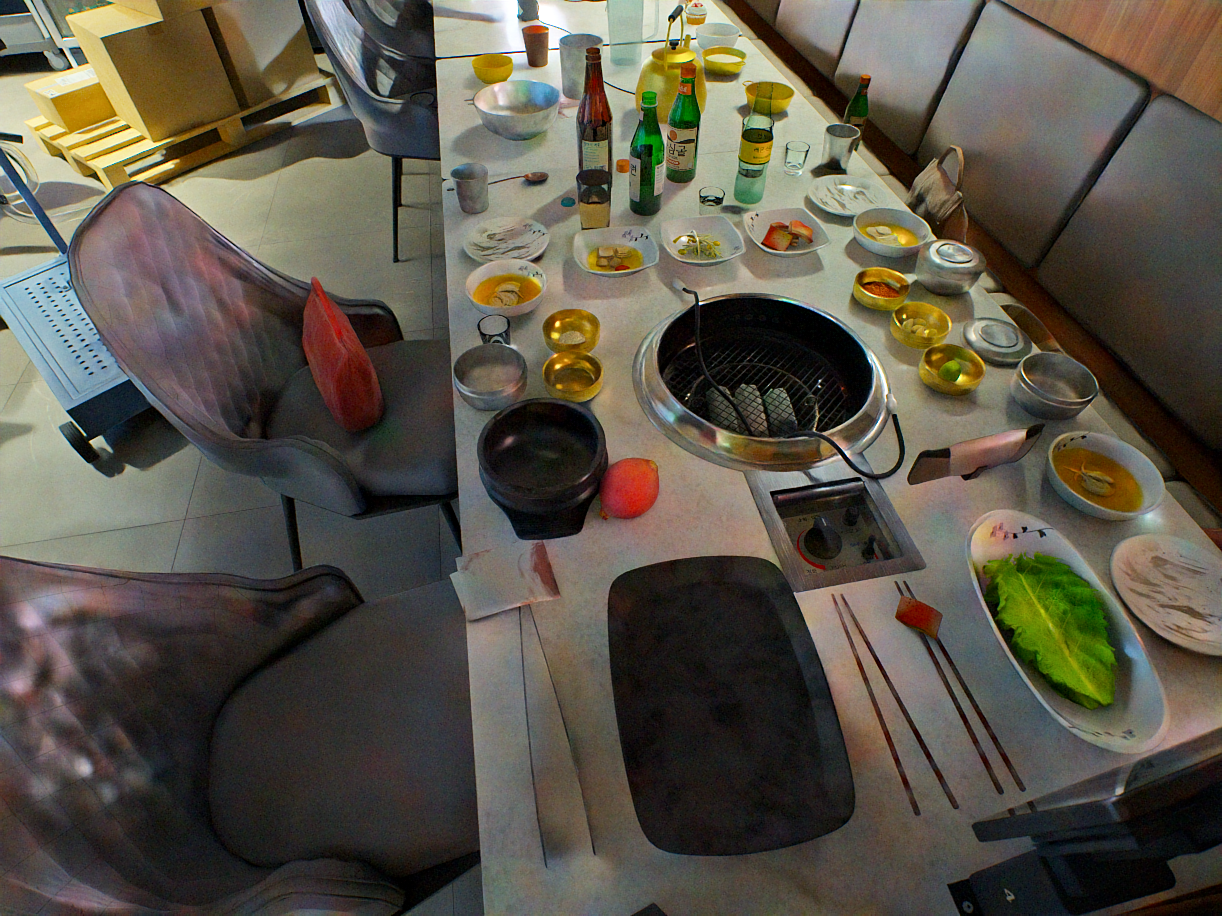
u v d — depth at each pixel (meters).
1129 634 0.676
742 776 0.622
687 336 1.079
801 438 0.859
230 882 0.786
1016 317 1.281
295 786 0.868
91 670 0.767
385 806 0.853
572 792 0.619
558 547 0.794
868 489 0.842
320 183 2.858
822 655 0.704
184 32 2.700
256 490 1.773
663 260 1.180
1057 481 0.812
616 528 0.811
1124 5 1.292
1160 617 0.722
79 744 0.712
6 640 0.676
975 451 0.803
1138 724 0.623
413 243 2.542
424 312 2.265
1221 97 1.144
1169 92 1.234
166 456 1.854
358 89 1.989
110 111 2.986
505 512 0.796
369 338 1.450
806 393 1.062
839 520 0.864
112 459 1.848
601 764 0.635
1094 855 0.452
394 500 1.269
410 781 0.872
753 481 0.852
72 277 0.954
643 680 0.682
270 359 1.355
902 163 2.030
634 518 0.821
